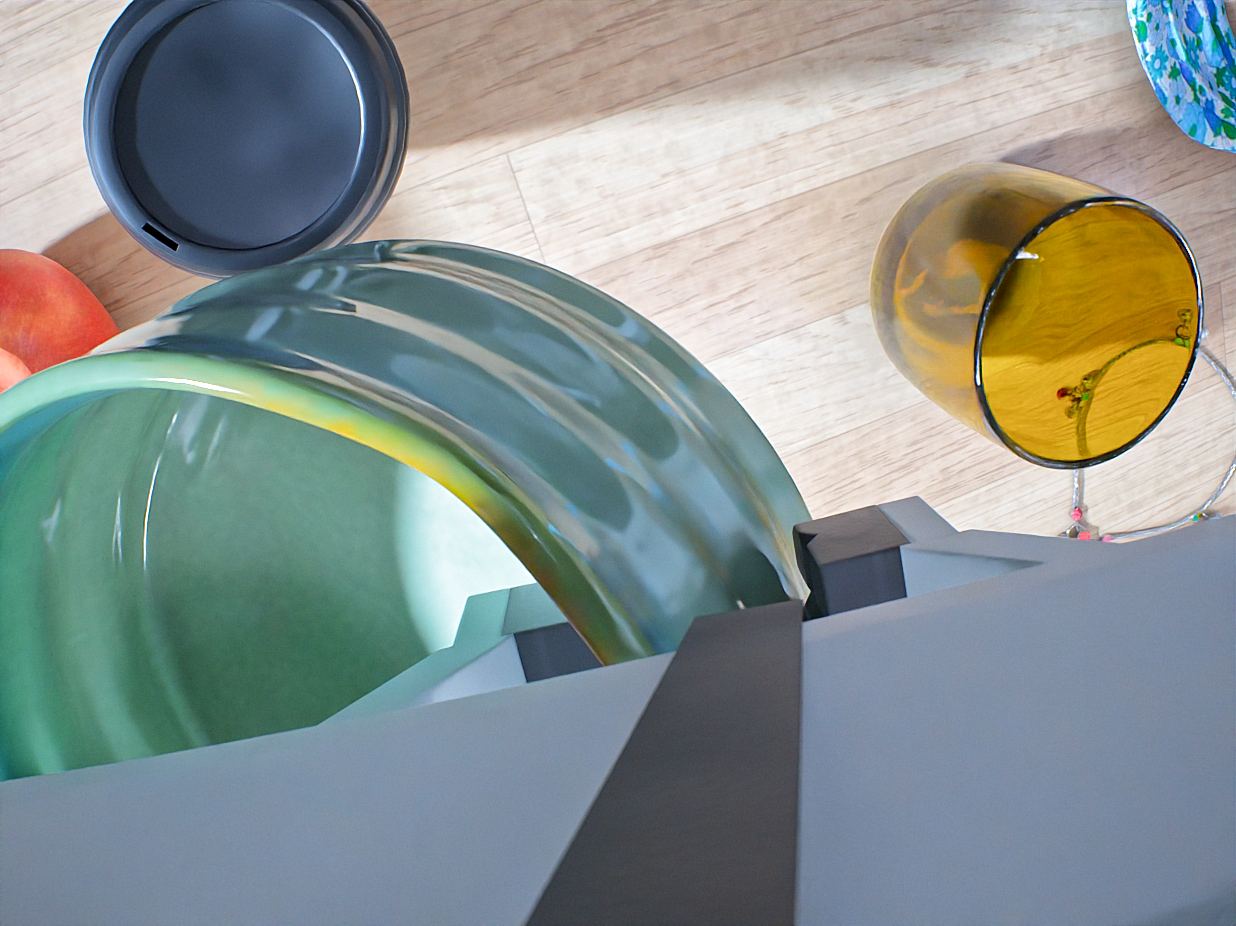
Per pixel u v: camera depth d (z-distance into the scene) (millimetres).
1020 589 67
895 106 328
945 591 71
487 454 98
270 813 61
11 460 119
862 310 353
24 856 60
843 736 56
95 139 187
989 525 398
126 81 186
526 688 72
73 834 62
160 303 304
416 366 106
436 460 95
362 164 201
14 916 54
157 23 182
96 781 69
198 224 199
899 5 316
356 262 127
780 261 340
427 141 303
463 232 316
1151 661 55
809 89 321
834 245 342
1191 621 57
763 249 338
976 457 385
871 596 106
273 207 201
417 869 52
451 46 295
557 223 321
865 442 372
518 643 106
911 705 57
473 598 118
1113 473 402
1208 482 415
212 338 107
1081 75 337
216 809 62
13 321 245
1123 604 61
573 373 117
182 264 199
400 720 70
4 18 263
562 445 106
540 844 52
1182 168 358
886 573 105
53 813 65
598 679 70
